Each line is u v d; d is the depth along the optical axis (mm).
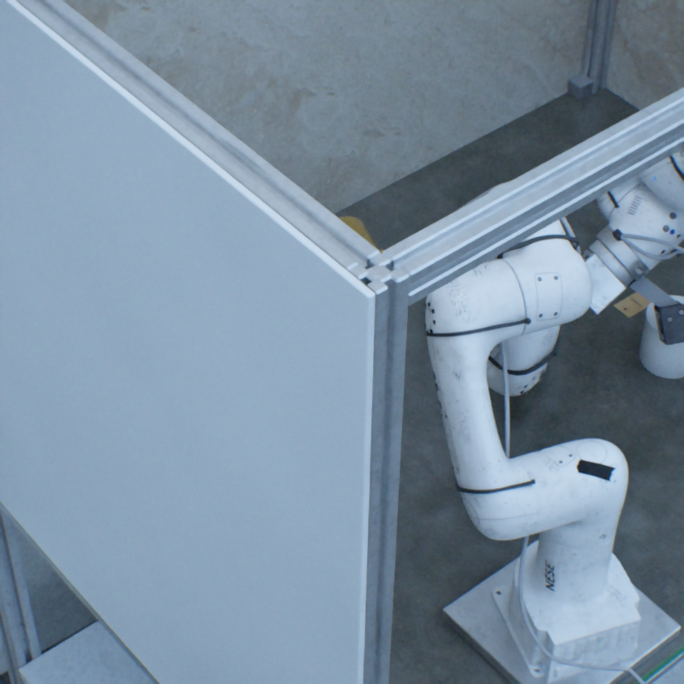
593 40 2610
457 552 2014
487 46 2464
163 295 1383
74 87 1340
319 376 1225
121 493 1687
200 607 1654
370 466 1239
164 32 2034
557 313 1695
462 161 2539
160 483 1585
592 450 1725
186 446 1491
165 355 1436
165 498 1593
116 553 1789
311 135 2321
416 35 2345
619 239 2076
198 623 1681
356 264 1141
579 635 1814
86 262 1485
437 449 2131
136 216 1355
